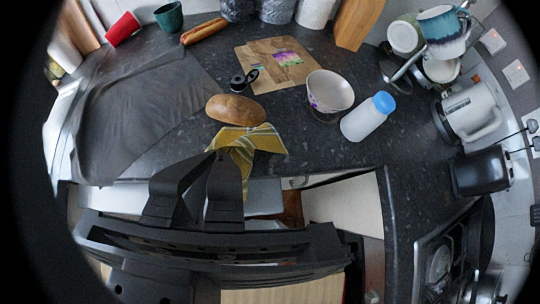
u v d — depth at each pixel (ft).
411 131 1.093
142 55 0.919
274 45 1.097
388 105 0.616
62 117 0.638
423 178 0.976
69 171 0.549
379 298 0.879
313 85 0.937
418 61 1.236
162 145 0.752
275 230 0.233
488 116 0.680
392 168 0.941
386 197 0.924
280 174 0.827
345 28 1.054
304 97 0.982
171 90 0.851
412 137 1.074
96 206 0.713
